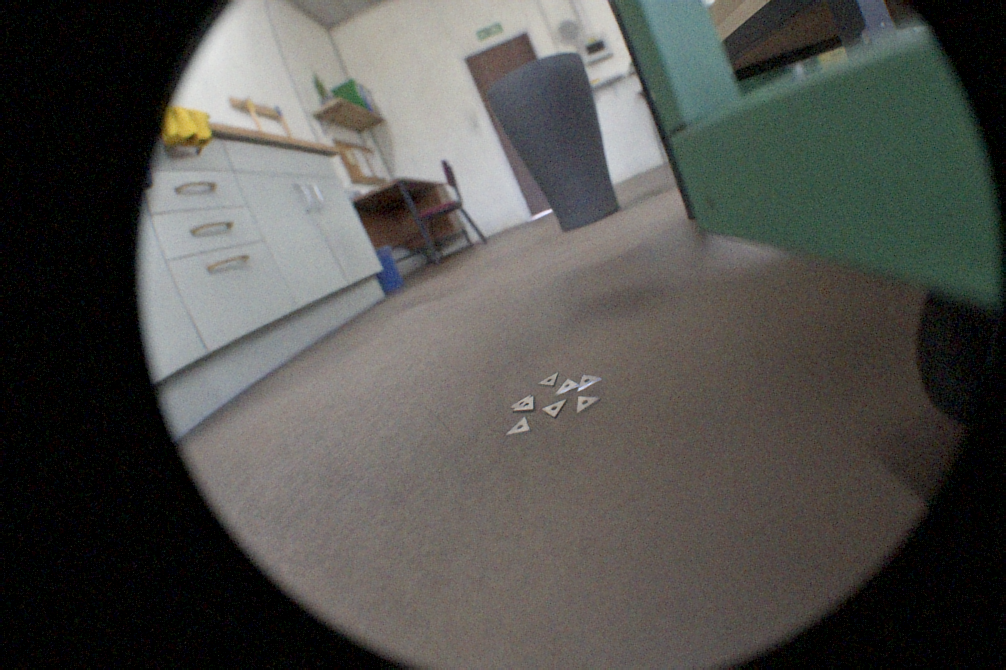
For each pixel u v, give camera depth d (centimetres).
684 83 13.4
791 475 16.6
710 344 30.9
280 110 256.6
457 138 426.4
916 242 6.0
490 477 25.5
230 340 100.2
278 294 127.4
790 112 8.0
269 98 246.7
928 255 5.8
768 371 24.6
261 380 107.2
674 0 12.8
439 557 19.9
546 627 14.0
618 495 19.9
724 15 50.5
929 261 5.8
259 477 38.8
